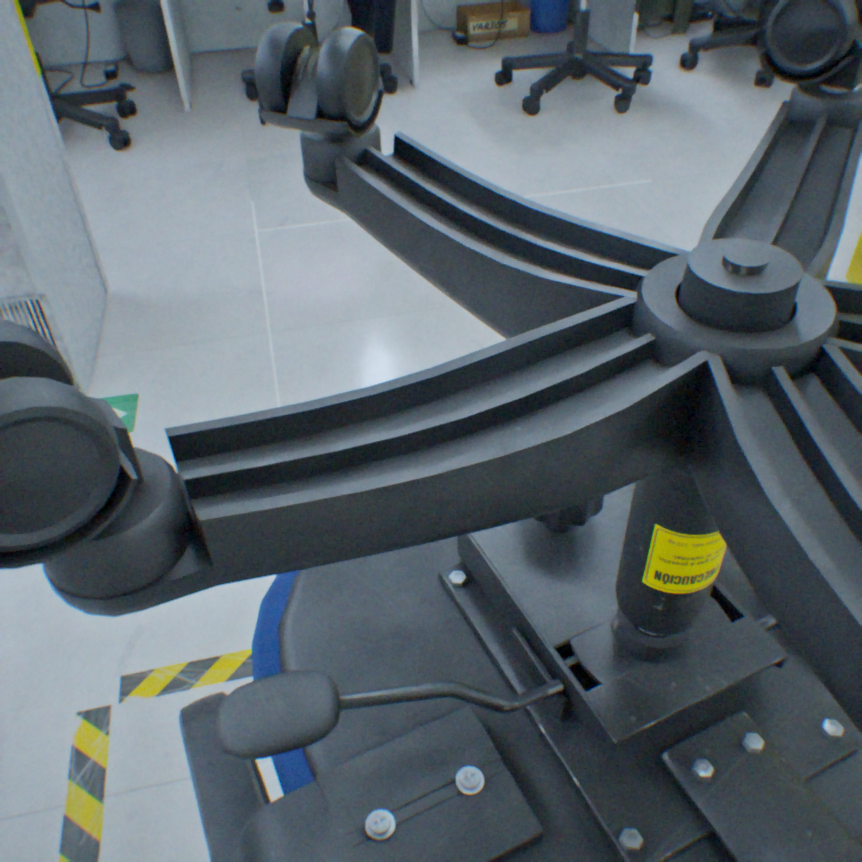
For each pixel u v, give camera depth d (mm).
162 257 2190
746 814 452
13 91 1532
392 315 1932
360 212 478
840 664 255
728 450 310
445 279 445
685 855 455
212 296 2027
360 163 491
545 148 2660
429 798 467
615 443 327
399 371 1762
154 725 1147
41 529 234
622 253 418
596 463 329
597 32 3484
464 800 466
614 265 396
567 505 341
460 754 486
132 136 2868
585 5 2861
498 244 442
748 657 494
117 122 2731
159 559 269
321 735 435
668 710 470
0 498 220
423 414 337
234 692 454
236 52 3589
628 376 345
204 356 1831
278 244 2224
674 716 508
